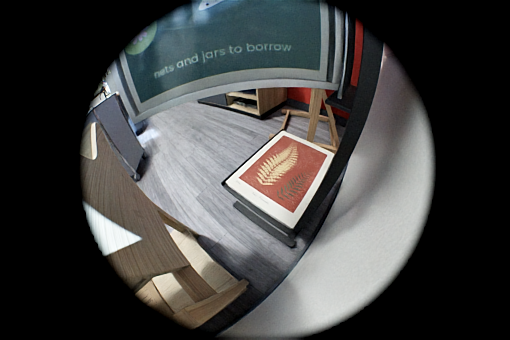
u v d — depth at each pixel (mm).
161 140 1397
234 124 1406
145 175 1023
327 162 540
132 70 91
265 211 438
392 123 181
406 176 92
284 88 1418
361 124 157
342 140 201
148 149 1315
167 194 872
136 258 89
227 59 125
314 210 398
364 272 80
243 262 571
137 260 88
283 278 424
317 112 816
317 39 104
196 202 825
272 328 109
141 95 127
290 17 82
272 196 461
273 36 105
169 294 303
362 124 155
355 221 213
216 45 107
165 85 131
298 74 148
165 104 148
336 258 182
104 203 92
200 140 1275
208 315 102
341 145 208
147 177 1003
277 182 497
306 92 1349
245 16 81
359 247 133
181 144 1272
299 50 120
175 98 147
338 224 323
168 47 90
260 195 467
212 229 702
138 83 111
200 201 830
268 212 423
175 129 1521
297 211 415
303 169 526
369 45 69
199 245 502
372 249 97
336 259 179
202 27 83
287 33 101
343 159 221
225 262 571
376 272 61
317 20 80
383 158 199
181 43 93
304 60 131
